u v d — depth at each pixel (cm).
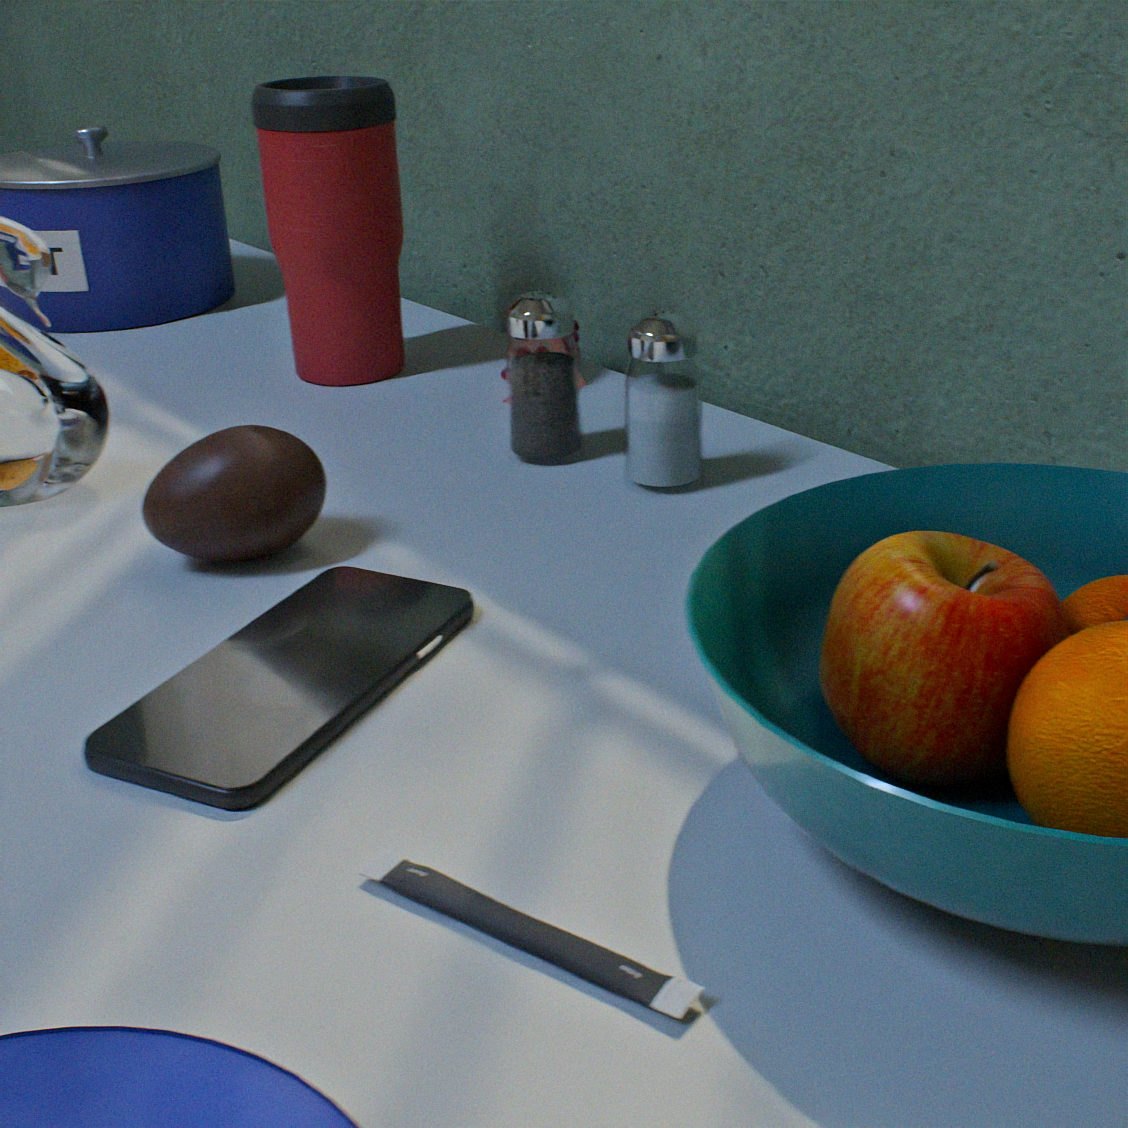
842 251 71.3
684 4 75.1
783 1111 32.8
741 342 78.8
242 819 43.7
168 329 95.8
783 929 38.6
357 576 57.6
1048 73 59.7
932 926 38.6
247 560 61.3
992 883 33.2
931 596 41.0
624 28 79.2
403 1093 33.5
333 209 78.8
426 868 40.4
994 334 65.5
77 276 93.7
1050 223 61.6
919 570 41.8
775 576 48.1
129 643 54.5
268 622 54.0
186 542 58.5
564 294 90.3
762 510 48.0
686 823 43.2
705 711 49.1
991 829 31.8
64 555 62.1
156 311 96.4
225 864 41.7
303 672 50.4
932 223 66.5
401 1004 36.2
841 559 50.2
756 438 74.2
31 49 152.0
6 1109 31.6
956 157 64.4
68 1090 32.0
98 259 93.5
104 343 92.9
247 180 120.7
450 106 94.4
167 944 38.5
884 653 41.3
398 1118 32.8
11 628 55.8
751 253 76.3
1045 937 34.5
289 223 79.5
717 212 77.5
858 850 35.6
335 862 41.7
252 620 56.1
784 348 76.3
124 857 42.1
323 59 105.4
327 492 68.3
